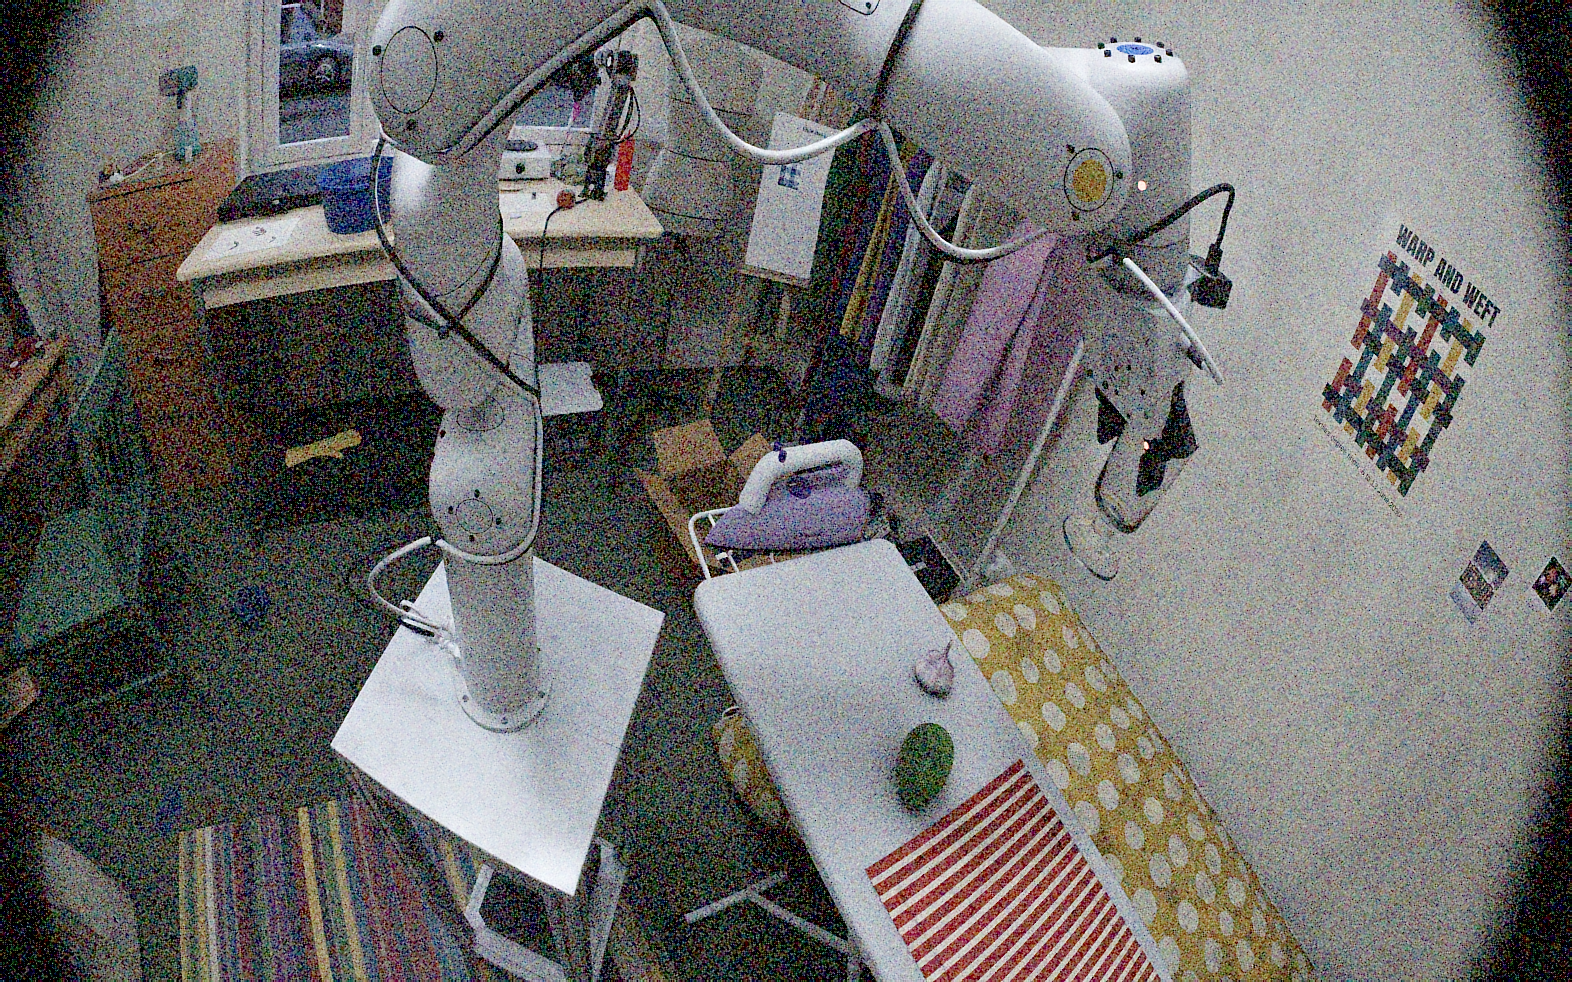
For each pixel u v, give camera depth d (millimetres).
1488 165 476
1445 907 564
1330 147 847
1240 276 1166
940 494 2301
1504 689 520
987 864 606
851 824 613
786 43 267
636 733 854
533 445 490
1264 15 903
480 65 205
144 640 976
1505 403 529
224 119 1154
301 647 1284
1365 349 863
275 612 1307
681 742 1581
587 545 1983
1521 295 461
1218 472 1300
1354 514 927
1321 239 928
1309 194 933
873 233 1673
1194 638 1385
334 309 1760
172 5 809
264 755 1022
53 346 678
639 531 2108
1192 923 903
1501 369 531
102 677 817
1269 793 1122
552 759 572
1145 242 307
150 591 1078
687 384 2886
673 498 1841
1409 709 758
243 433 1529
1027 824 657
